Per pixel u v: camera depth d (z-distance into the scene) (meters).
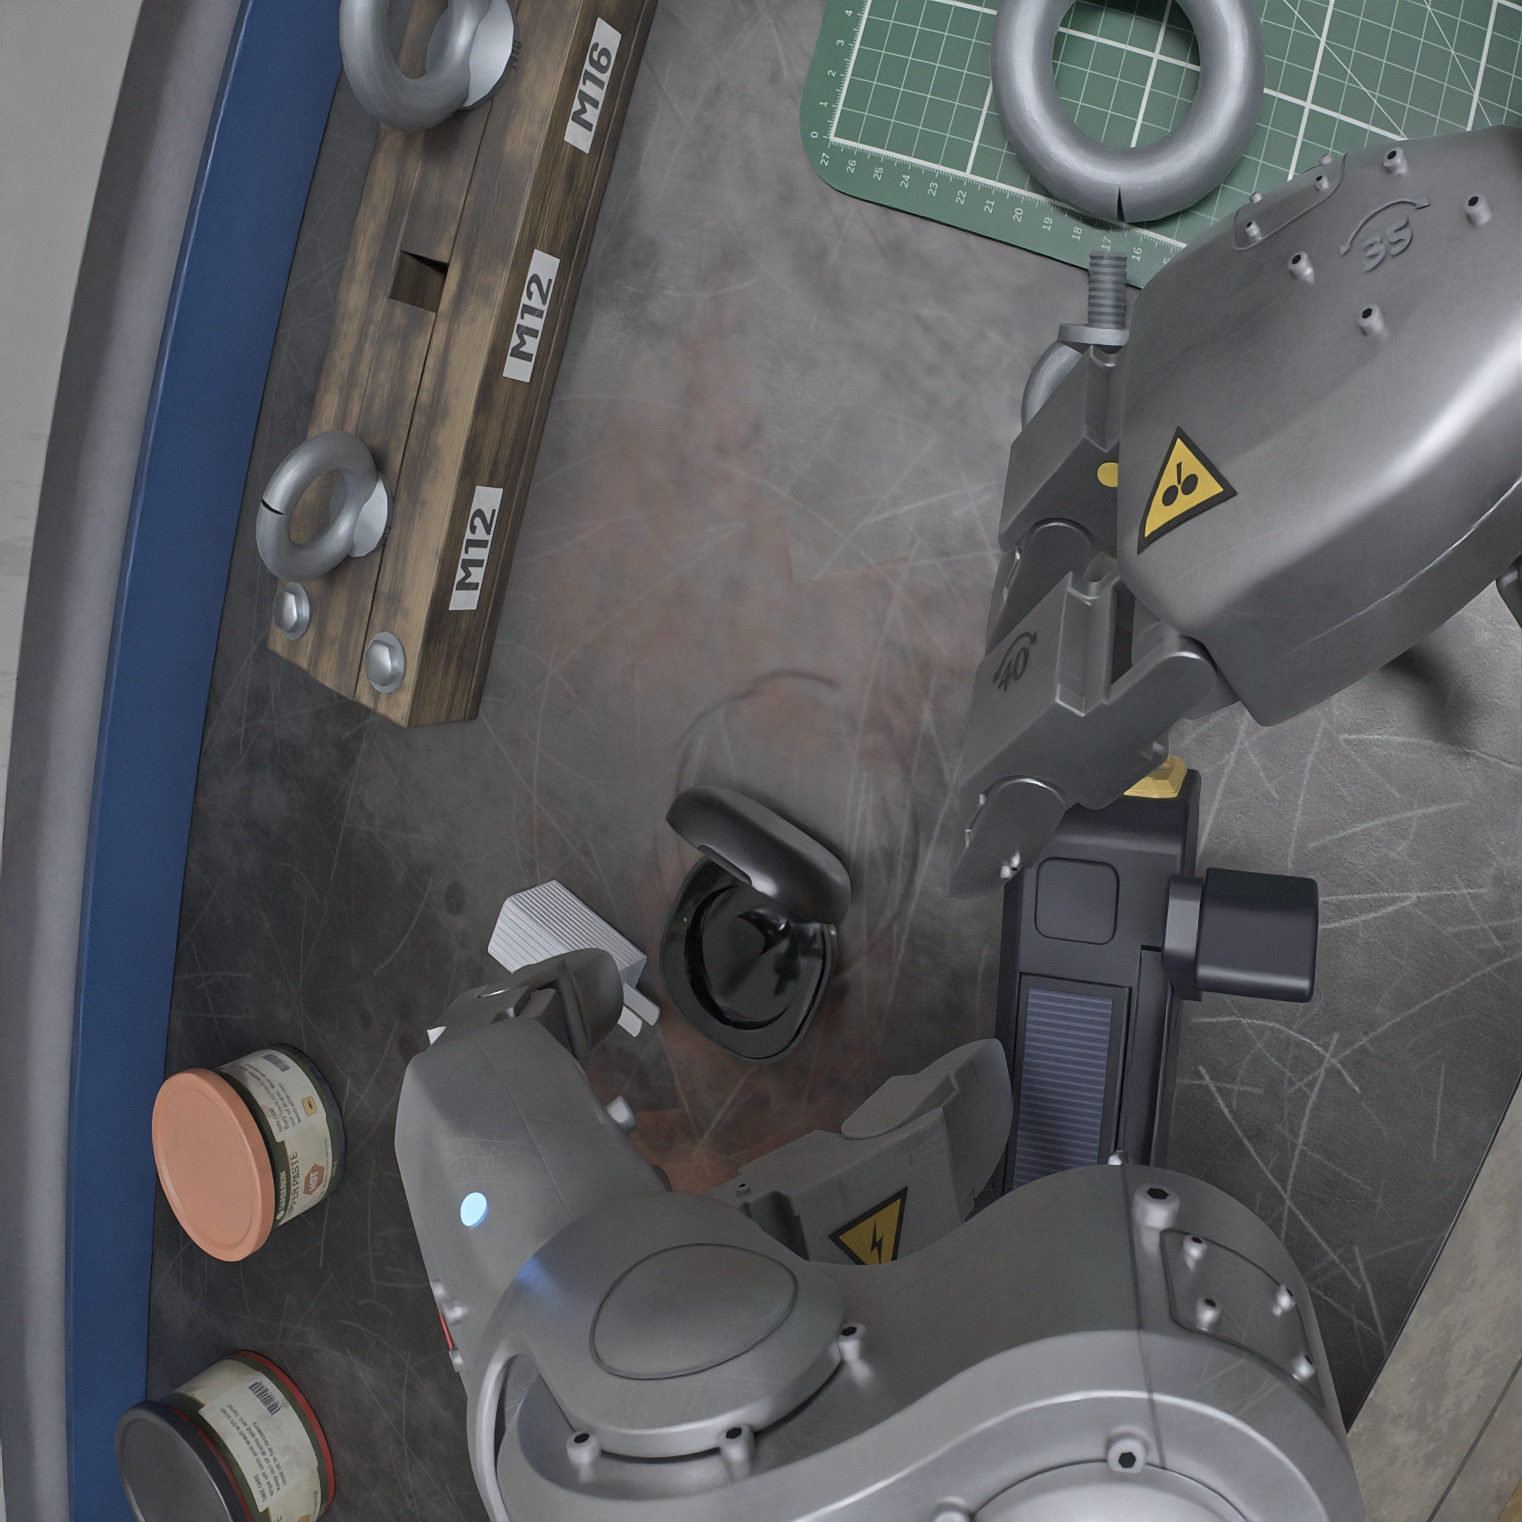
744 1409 0.119
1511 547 0.153
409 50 0.394
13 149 0.315
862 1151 0.209
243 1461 0.498
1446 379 0.143
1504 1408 1.046
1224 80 0.300
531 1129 0.194
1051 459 0.240
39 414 0.360
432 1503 0.516
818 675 0.398
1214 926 0.195
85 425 0.425
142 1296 0.590
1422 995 0.325
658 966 0.433
